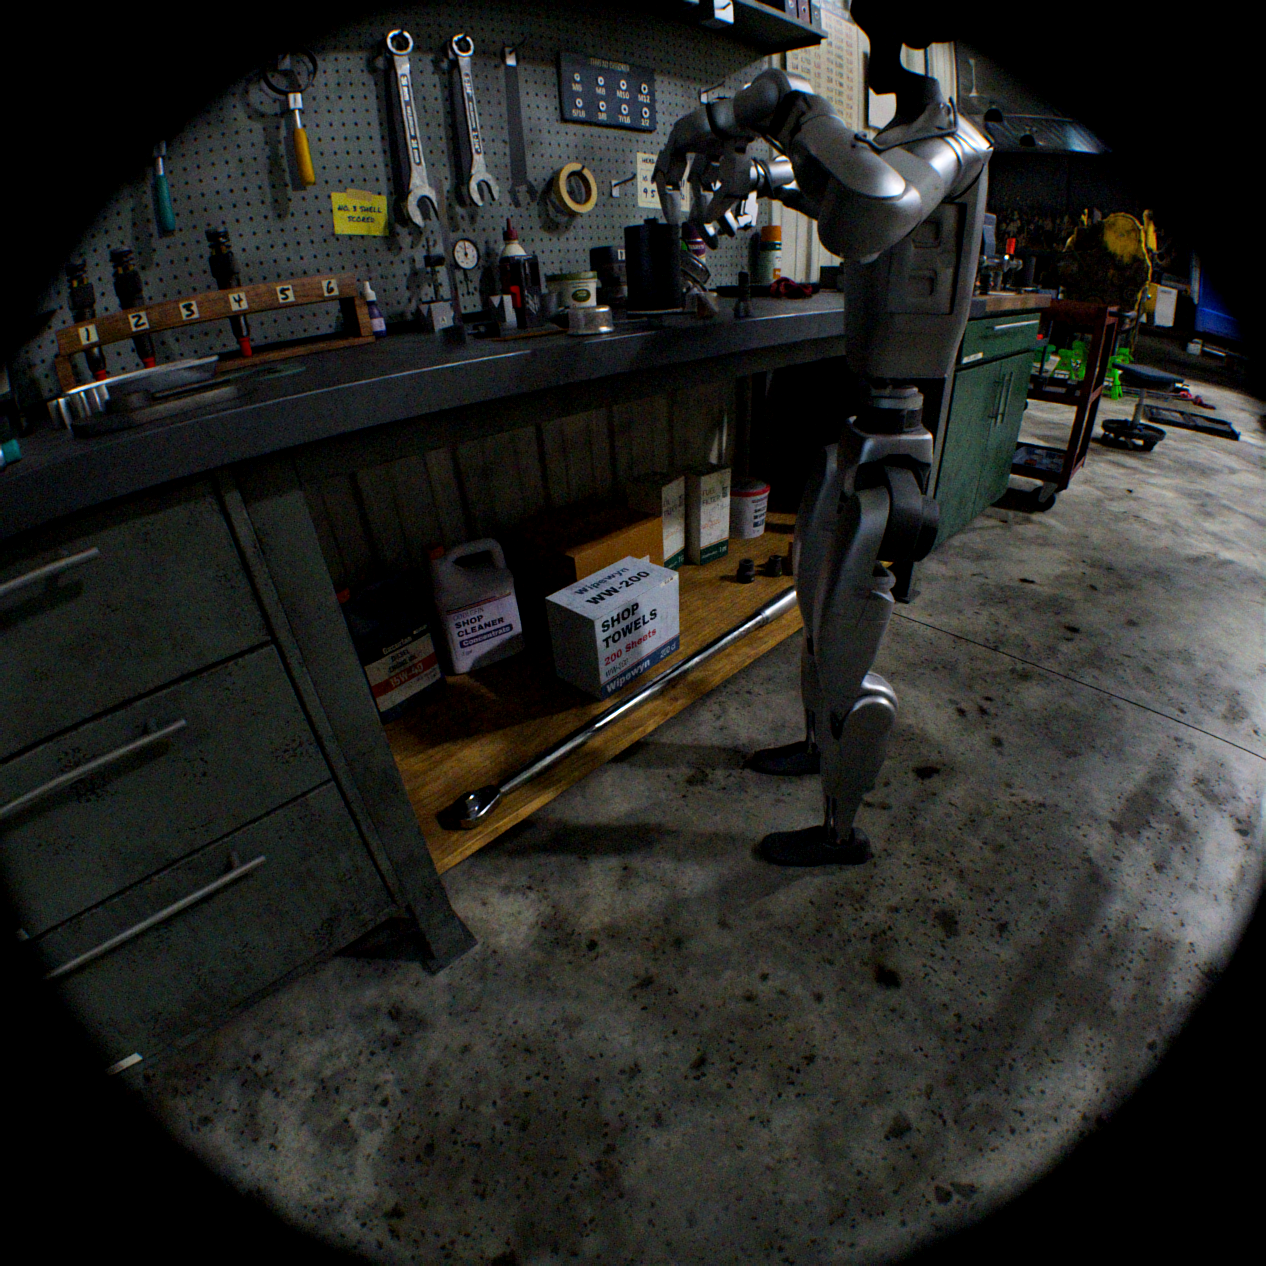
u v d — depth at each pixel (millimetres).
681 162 618
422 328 1107
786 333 932
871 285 665
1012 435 2253
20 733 444
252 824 637
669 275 772
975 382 1785
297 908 713
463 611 1284
